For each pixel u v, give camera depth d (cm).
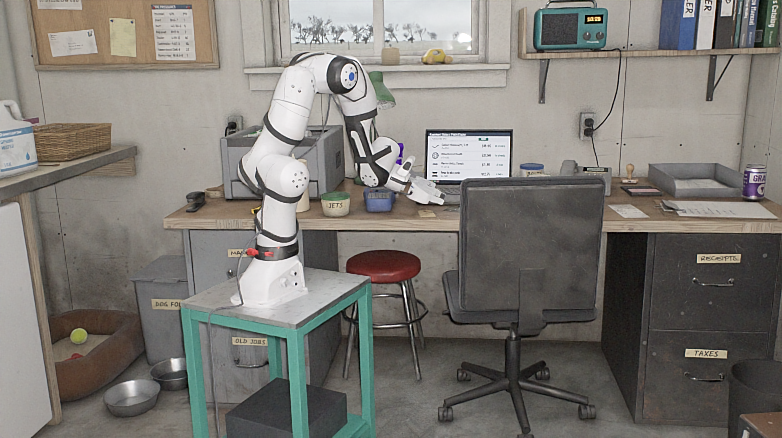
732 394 208.5
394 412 248.1
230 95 290.0
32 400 230.2
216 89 290.0
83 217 310.8
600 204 201.7
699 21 239.5
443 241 296.3
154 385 261.7
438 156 260.6
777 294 221.7
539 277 207.9
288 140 185.8
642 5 264.8
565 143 280.7
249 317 178.2
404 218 221.8
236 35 283.5
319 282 201.4
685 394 233.3
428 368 281.0
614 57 270.5
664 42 259.0
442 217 222.0
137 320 298.8
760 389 219.0
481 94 279.2
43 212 312.2
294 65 187.8
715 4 237.7
